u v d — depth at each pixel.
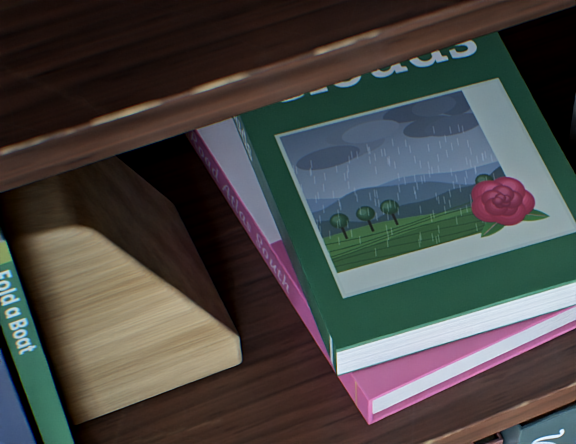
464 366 0.724
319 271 0.705
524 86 0.773
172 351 0.692
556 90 0.833
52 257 0.604
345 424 0.713
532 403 0.726
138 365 0.688
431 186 0.735
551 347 0.742
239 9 0.477
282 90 0.476
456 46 0.786
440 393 0.724
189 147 0.798
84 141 0.454
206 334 0.694
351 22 0.476
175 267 0.680
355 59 0.480
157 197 0.727
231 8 0.477
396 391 0.708
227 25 0.473
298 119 0.754
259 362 0.729
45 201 0.602
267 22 0.475
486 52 0.785
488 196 0.734
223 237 0.768
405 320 0.693
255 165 0.752
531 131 0.757
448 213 0.727
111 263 0.624
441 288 0.703
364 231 0.719
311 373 0.727
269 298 0.749
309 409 0.716
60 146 0.451
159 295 0.655
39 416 0.613
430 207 0.728
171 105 0.459
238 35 0.471
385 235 0.718
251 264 0.760
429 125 0.756
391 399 0.711
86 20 0.471
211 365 0.715
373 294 0.700
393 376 0.702
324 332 0.699
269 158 0.740
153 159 0.793
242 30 0.472
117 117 0.453
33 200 0.601
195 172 0.790
